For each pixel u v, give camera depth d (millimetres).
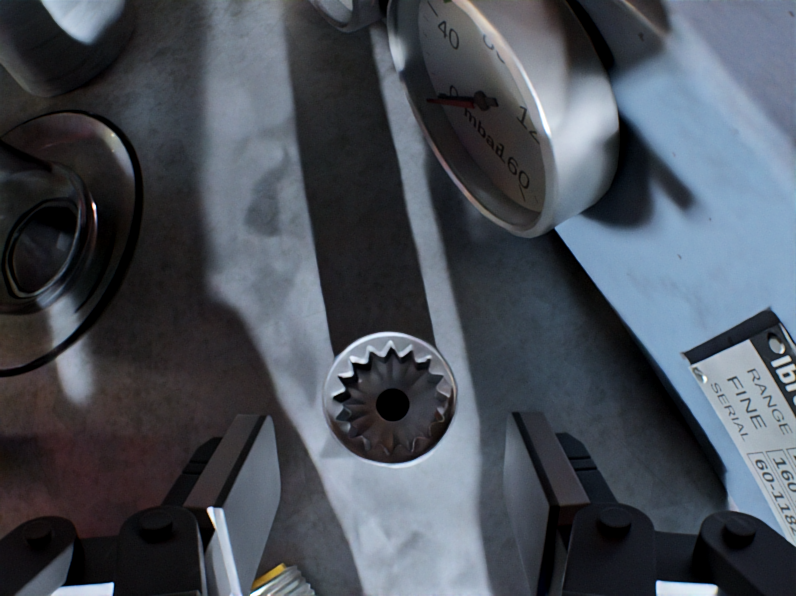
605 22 94
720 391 122
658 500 157
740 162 83
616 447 162
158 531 70
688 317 124
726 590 60
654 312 138
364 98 200
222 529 81
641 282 137
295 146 195
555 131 100
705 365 124
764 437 112
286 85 204
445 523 158
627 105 104
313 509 161
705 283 111
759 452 116
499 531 157
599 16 94
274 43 211
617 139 108
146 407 171
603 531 71
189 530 72
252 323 177
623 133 110
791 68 78
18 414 171
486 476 161
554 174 106
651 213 117
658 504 156
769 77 78
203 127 200
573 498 81
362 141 195
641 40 88
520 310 175
